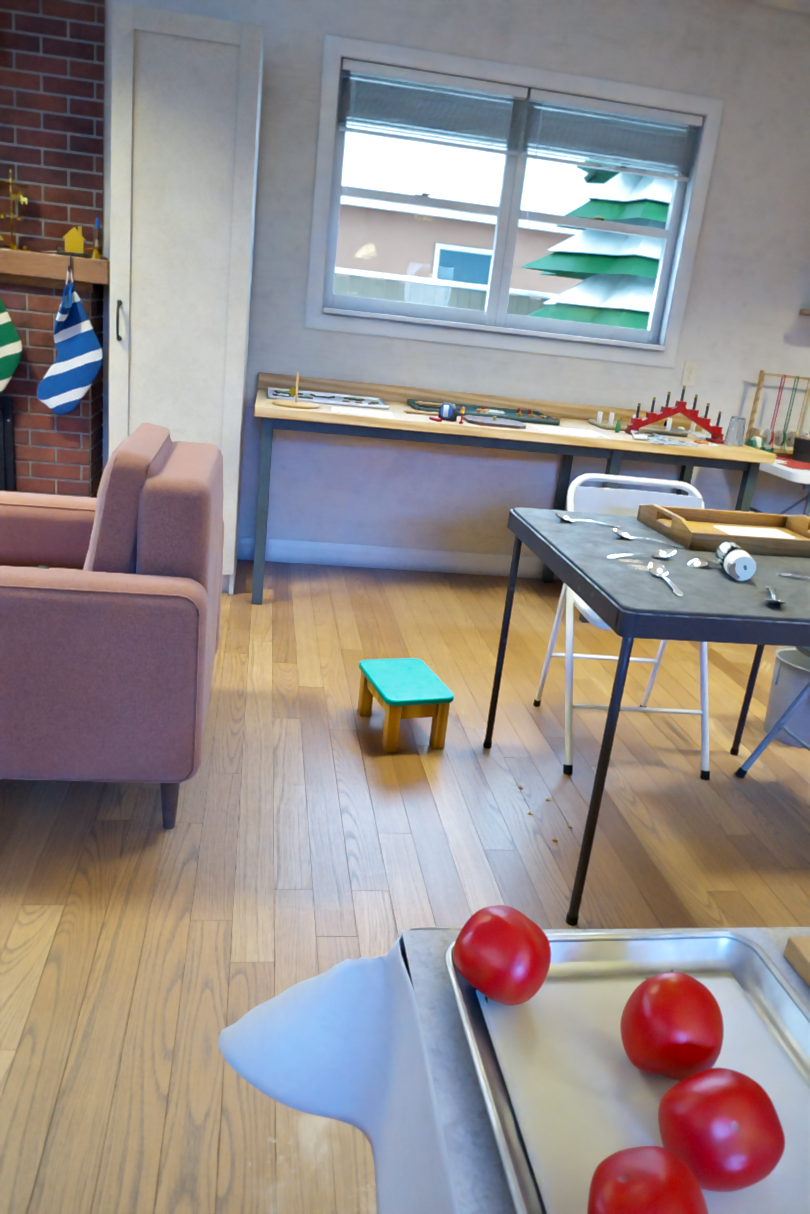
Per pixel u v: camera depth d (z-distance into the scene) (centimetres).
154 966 164.7
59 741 190.4
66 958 164.1
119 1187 123.4
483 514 432.8
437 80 369.2
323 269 385.9
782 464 387.7
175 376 339.8
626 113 383.7
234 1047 76.9
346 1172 129.4
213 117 313.3
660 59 378.0
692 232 402.6
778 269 414.3
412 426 343.0
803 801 253.2
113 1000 155.7
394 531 429.3
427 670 271.2
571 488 268.2
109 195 365.3
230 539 362.5
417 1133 56.7
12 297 346.0
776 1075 56.0
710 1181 45.6
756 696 326.5
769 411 436.4
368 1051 70.3
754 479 376.6
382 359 402.3
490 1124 50.9
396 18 359.2
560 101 378.4
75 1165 125.7
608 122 386.1
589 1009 59.9
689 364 422.5
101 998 155.9
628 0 368.9
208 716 263.8
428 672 269.8
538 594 420.6
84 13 342.3
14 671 184.0
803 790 259.6
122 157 312.6
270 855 201.5
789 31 381.4
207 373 341.1
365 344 399.1
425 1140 54.4
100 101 353.1
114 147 311.2
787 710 259.4
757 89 387.3
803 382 434.1
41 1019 149.9
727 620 168.2
